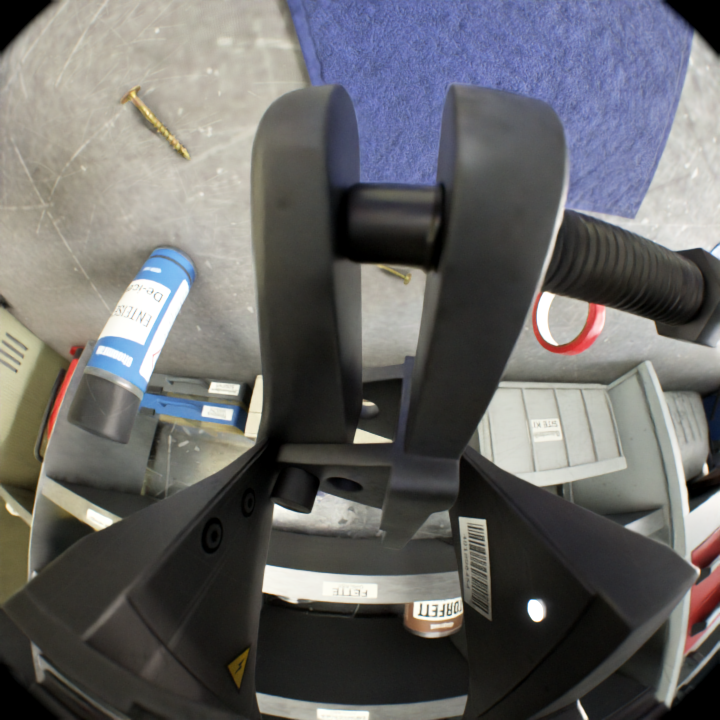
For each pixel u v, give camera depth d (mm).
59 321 362
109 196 169
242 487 59
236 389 547
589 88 81
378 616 475
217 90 113
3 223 136
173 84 100
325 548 432
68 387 367
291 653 284
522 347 386
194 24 64
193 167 166
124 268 260
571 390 480
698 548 165
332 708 159
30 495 315
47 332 403
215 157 161
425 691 188
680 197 114
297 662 259
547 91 96
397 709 158
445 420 53
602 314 191
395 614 477
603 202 155
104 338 171
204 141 147
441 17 70
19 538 250
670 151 86
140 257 248
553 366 434
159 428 702
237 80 109
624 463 380
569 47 62
